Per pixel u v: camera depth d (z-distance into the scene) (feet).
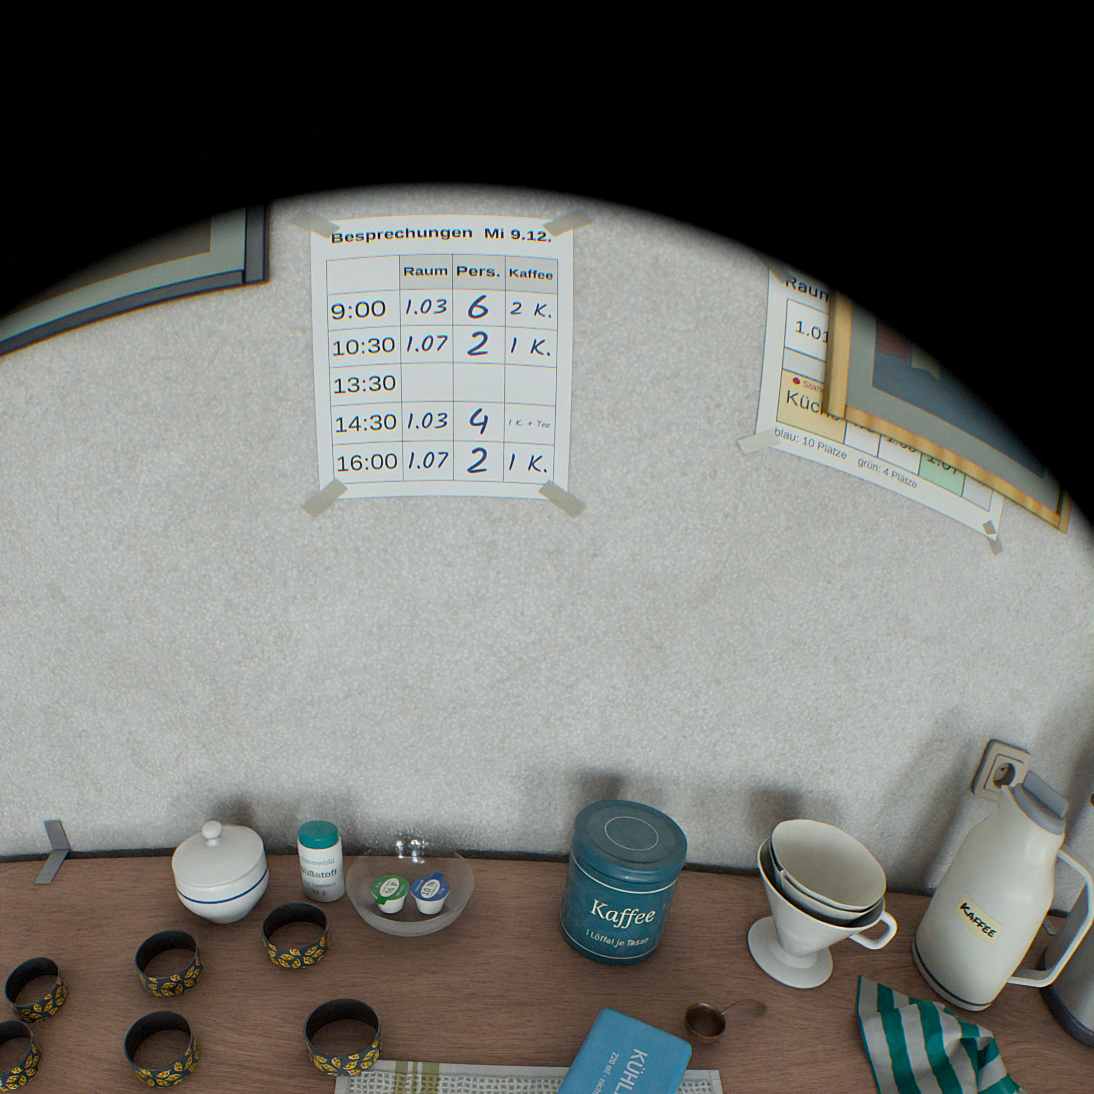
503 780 2.464
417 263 1.125
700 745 2.303
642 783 2.439
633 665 2.104
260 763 2.428
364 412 1.511
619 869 2.026
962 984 2.137
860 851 2.134
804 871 2.260
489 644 2.084
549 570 1.884
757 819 2.511
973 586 1.638
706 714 2.210
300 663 2.142
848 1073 2.039
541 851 2.688
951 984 2.176
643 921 2.168
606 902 2.132
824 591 1.805
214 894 2.241
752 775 2.371
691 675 2.108
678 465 1.577
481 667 2.146
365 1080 2.012
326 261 1.107
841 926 2.080
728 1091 2.005
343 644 2.094
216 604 1.972
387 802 2.548
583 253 1.063
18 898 2.510
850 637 1.909
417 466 1.645
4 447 1.431
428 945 2.357
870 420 1.273
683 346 1.269
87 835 2.652
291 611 2.003
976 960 2.041
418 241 1.061
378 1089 1.994
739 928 2.442
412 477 1.672
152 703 2.231
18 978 2.183
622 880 2.058
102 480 1.601
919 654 1.895
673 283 1.101
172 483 1.644
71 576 1.841
